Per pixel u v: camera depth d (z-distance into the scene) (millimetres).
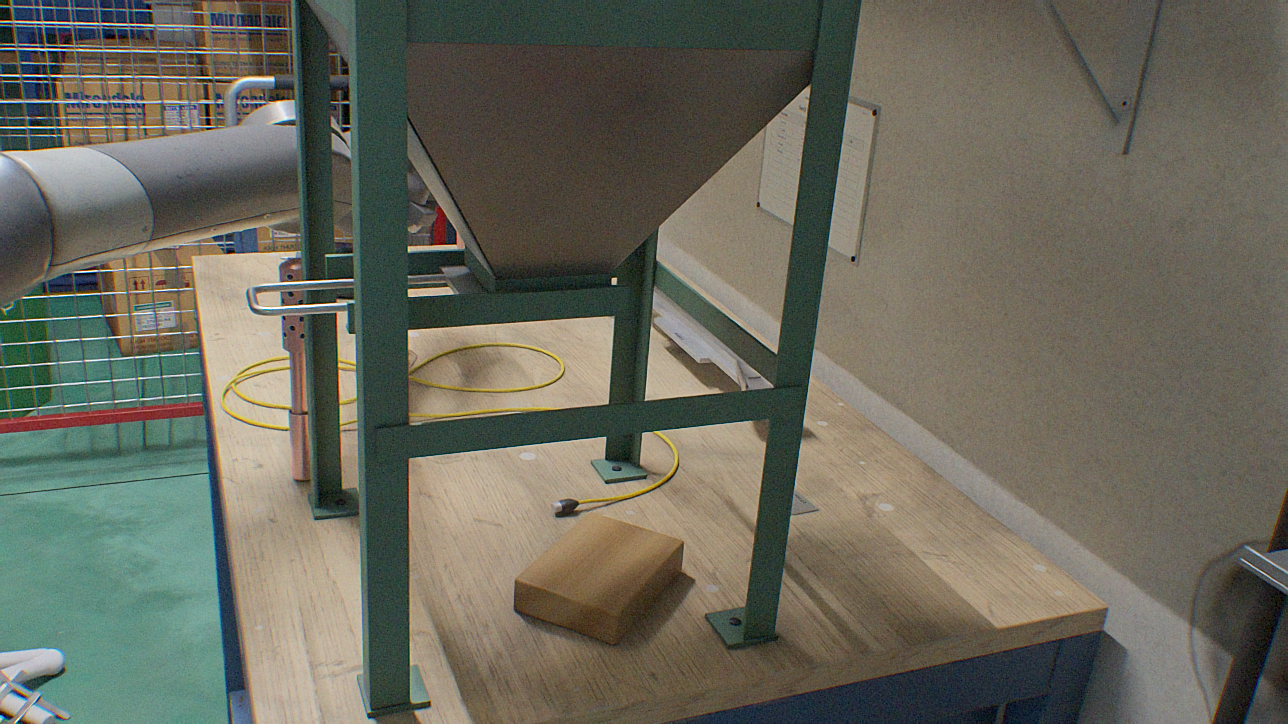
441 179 639
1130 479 847
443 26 558
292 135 876
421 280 763
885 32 1085
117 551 2258
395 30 547
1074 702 888
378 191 573
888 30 1080
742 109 658
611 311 748
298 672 722
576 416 662
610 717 717
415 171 1046
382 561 654
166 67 3711
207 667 1955
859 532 933
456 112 599
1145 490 834
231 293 1338
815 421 1125
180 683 1913
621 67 606
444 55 567
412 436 628
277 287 730
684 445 1056
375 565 653
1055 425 915
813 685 773
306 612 781
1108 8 830
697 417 693
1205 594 792
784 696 768
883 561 894
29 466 2539
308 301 836
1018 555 917
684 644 778
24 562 2201
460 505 927
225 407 1053
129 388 2941
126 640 2006
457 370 1178
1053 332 909
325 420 898
